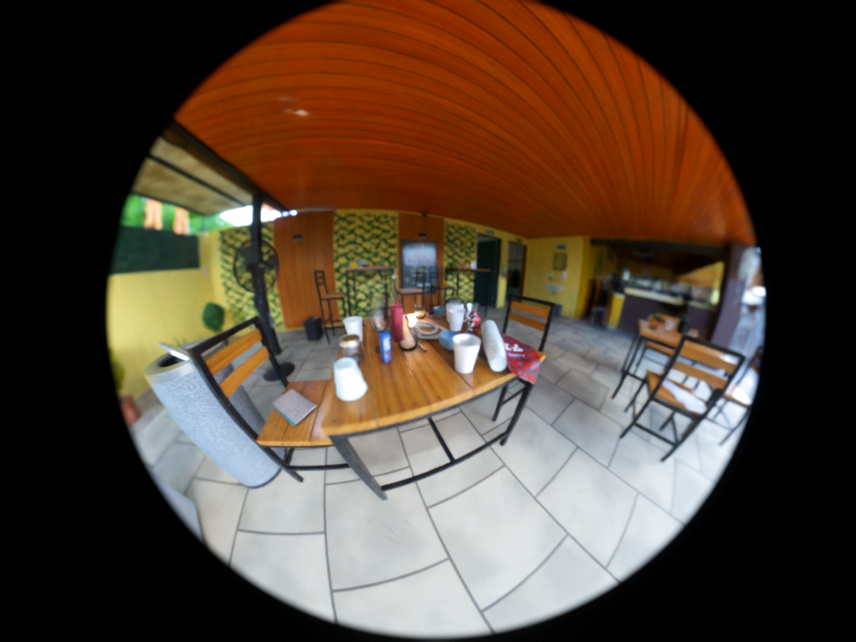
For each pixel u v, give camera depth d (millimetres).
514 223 3034
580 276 3071
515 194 1750
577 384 1166
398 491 493
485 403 1123
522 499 409
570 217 2026
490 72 275
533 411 976
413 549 232
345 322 603
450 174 1459
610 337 2116
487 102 486
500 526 307
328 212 2120
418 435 851
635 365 1181
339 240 2371
